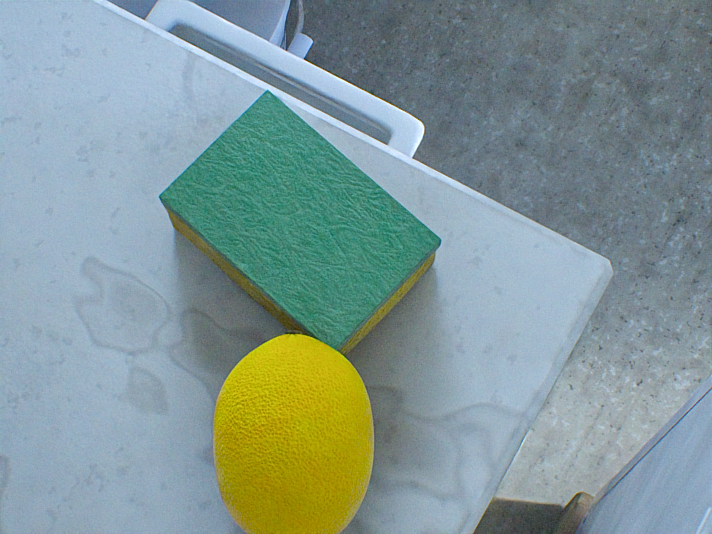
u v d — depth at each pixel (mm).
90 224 637
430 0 1590
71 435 613
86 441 613
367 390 617
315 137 609
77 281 630
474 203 637
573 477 1458
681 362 1486
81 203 639
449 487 606
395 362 620
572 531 1328
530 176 1538
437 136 1550
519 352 620
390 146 702
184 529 603
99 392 618
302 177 605
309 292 593
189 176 606
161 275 630
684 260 1513
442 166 1542
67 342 623
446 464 609
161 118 649
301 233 599
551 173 1539
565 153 1544
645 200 1530
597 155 1543
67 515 605
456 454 610
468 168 1541
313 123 647
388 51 1575
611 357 1488
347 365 577
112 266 632
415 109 1558
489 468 608
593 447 1465
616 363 1487
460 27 1582
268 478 557
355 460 566
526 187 1535
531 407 615
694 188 1533
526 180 1537
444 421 613
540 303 626
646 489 878
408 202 638
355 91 709
